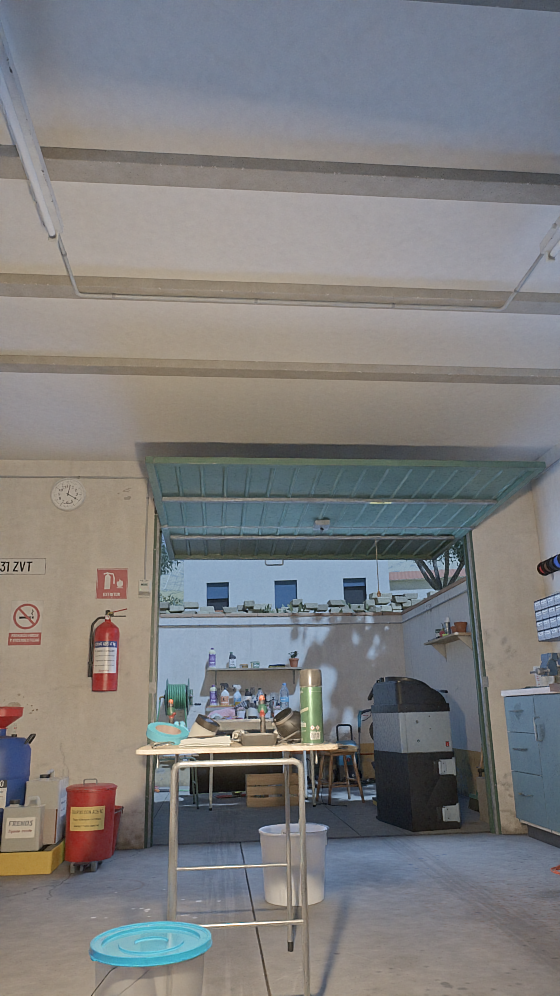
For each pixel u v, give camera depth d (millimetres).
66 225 2630
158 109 2135
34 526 4872
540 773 4176
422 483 4140
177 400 4111
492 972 2181
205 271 2922
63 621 4708
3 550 4805
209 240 2731
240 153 2310
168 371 3656
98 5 1818
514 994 2008
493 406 4285
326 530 5032
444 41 1937
